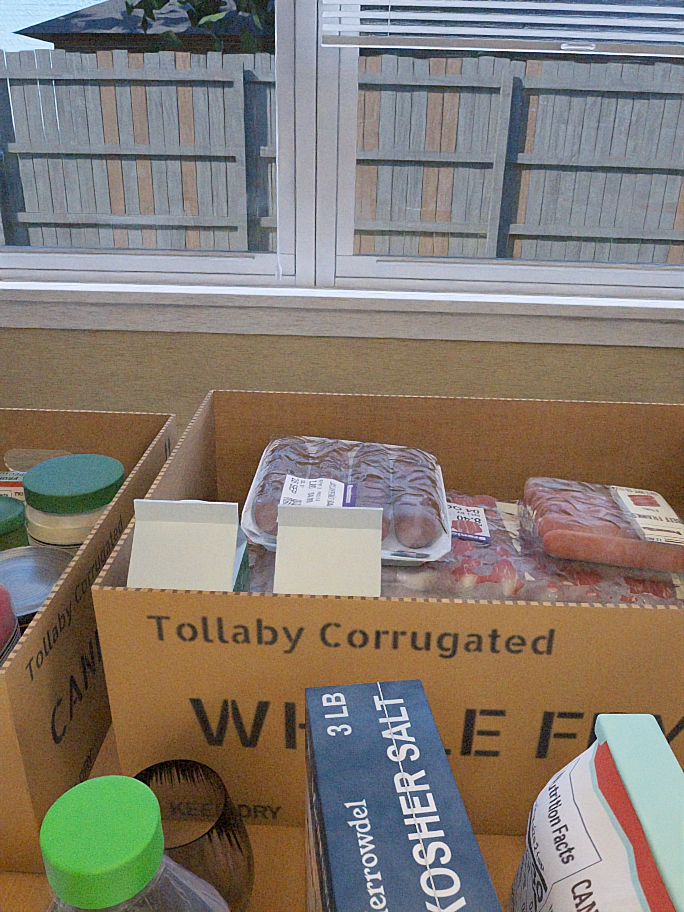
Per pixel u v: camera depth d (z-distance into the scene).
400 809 0.309
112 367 1.499
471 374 1.480
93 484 0.628
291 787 0.499
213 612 0.439
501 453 0.780
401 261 1.436
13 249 1.466
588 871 0.295
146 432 0.788
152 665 0.458
